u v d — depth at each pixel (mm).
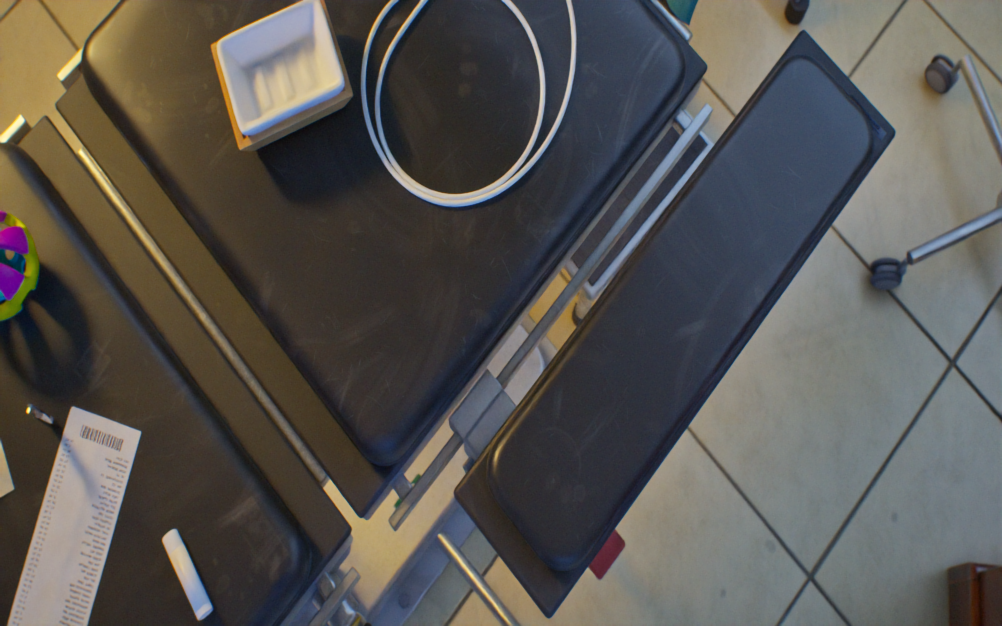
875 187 2023
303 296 1074
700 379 1071
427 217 1094
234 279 1089
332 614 1087
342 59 1087
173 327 1113
